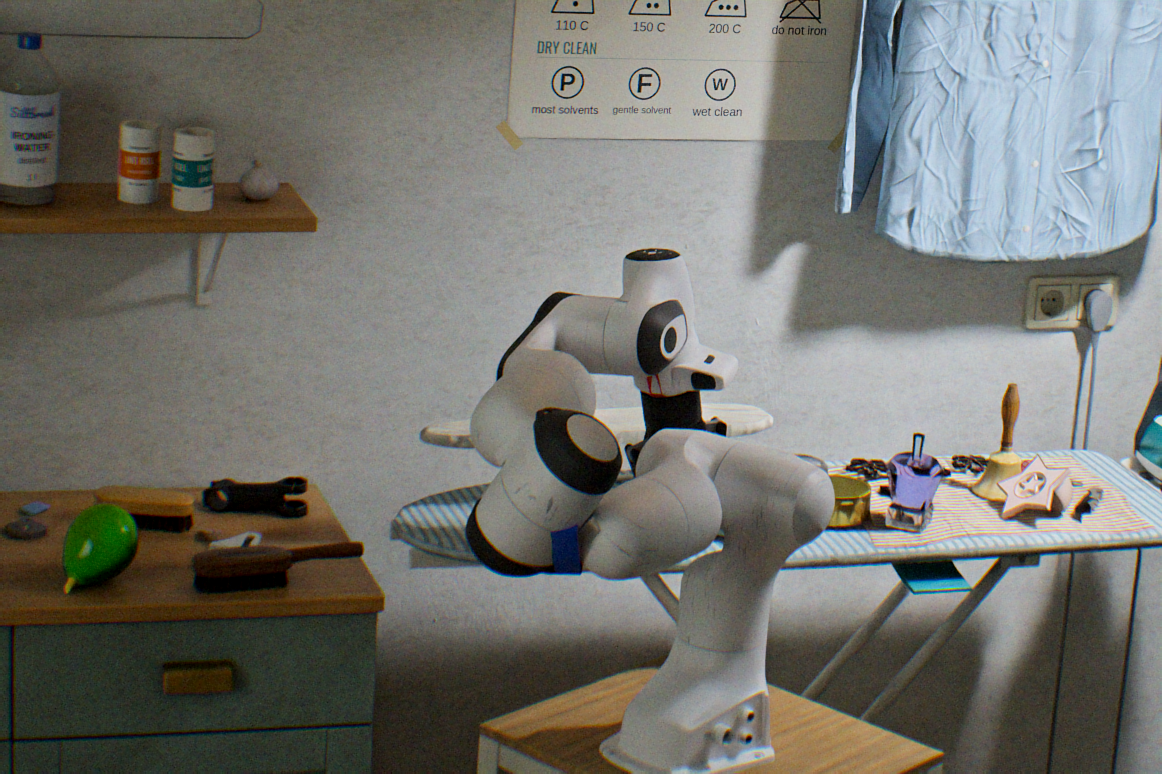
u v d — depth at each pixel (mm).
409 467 4314
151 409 4161
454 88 4214
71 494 4114
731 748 3701
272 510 4121
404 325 4265
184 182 3957
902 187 4362
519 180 4277
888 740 3812
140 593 3796
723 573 3665
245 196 4063
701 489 3555
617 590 4472
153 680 3800
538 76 4251
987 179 4412
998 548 4092
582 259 4337
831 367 4513
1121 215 4508
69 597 3758
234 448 4216
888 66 4383
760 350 4466
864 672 4651
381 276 4237
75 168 4050
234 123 4114
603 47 4275
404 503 4324
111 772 3807
